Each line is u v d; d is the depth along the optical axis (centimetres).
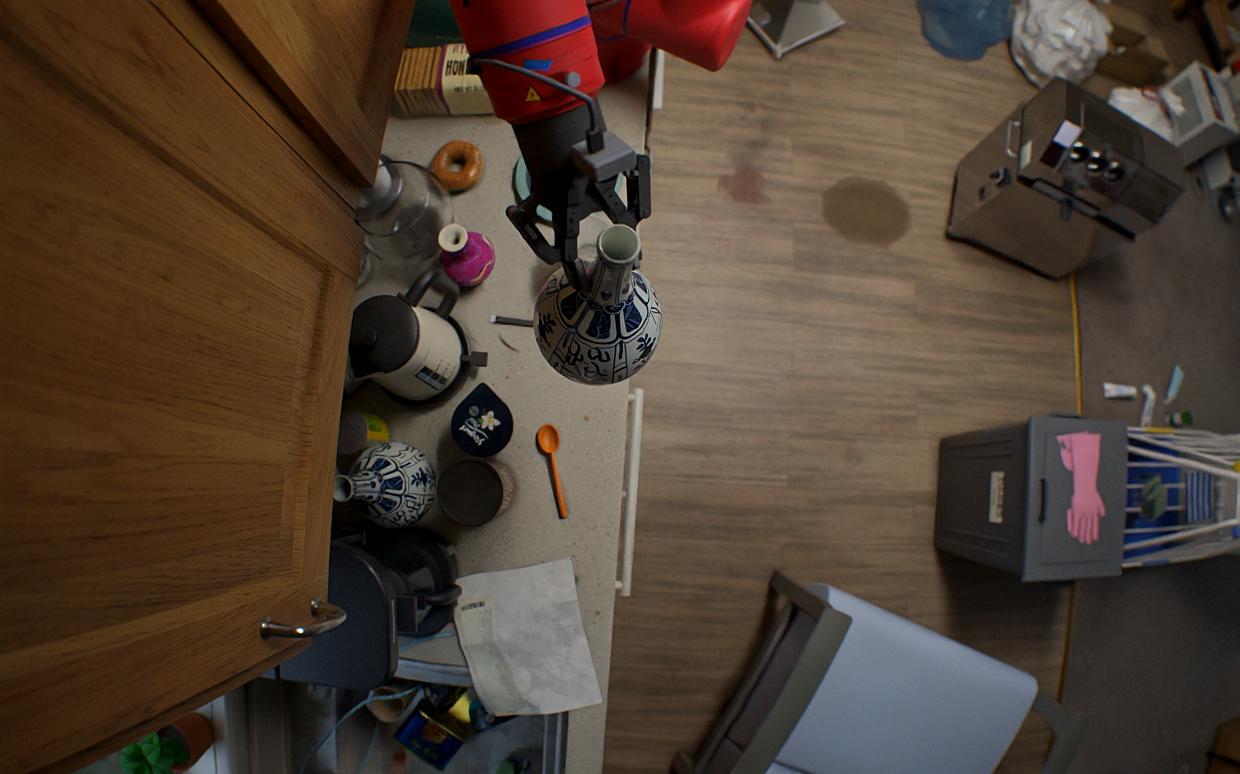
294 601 52.0
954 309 204.1
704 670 188.4
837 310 204.1
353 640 72.3
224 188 38.6
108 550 28.8
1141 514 192.9
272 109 45.8
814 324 203.5
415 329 88.2
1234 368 200.4
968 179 193.7
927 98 215.8
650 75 158.9
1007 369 201.0
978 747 142.6
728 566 193.0
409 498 92.8
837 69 217.3
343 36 52.5
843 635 129.3
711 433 198.8
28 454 22.9
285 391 50.3
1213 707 179.1
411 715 109.7
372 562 75.1
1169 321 203.4
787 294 204.9
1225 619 185.0
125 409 30.6
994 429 163.3
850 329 203.2
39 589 23.1
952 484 184.3
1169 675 182.9
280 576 50.9
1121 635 186.5
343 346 61.4
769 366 201.7
